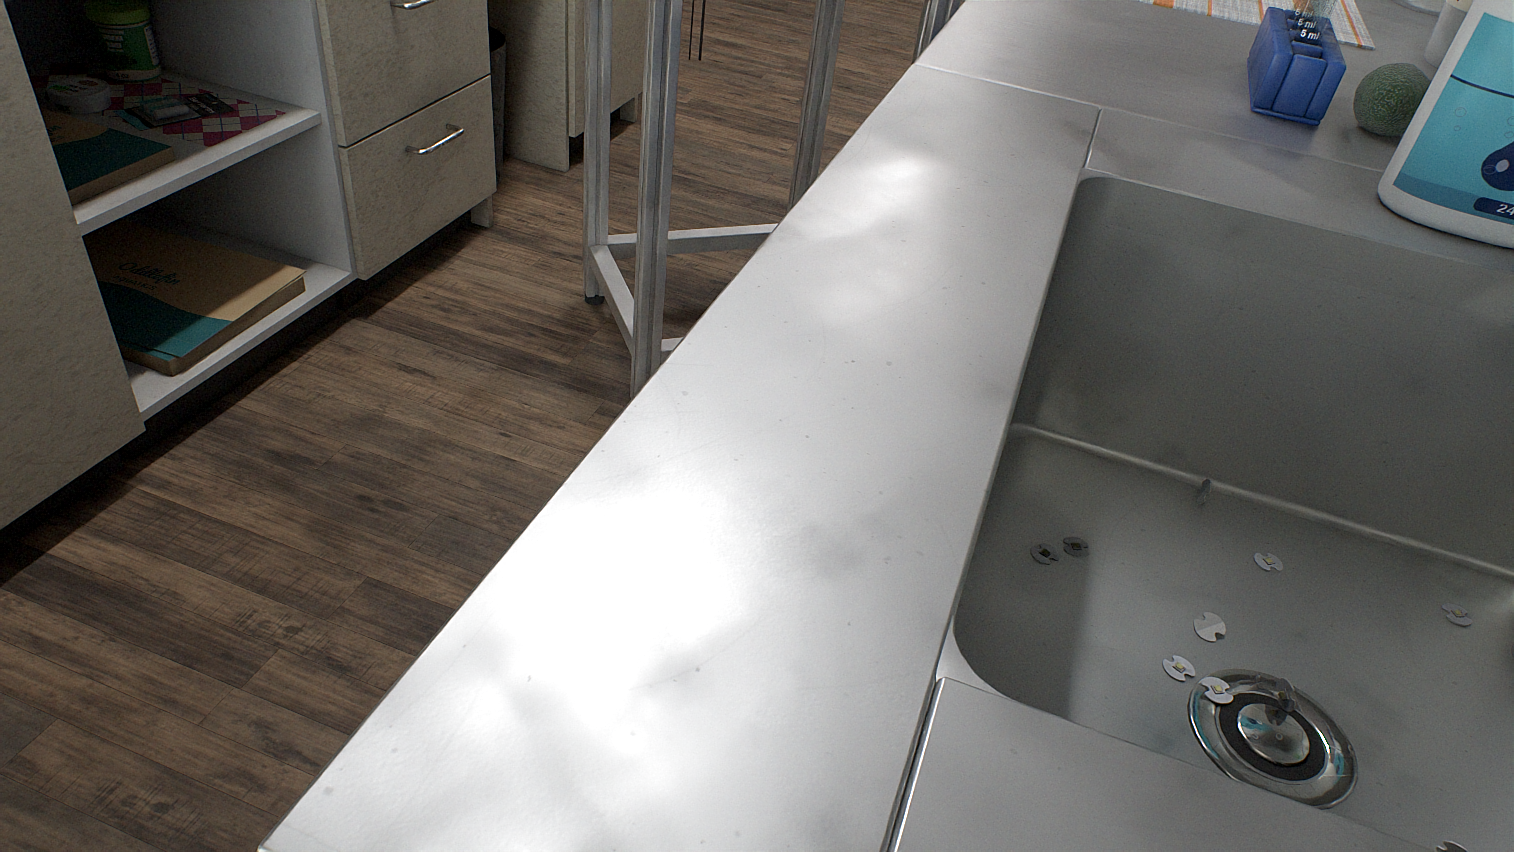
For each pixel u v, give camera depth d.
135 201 1.393
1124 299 0.594
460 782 0.229
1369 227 0.540
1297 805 0.250
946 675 0.270
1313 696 0.513
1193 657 0.525
